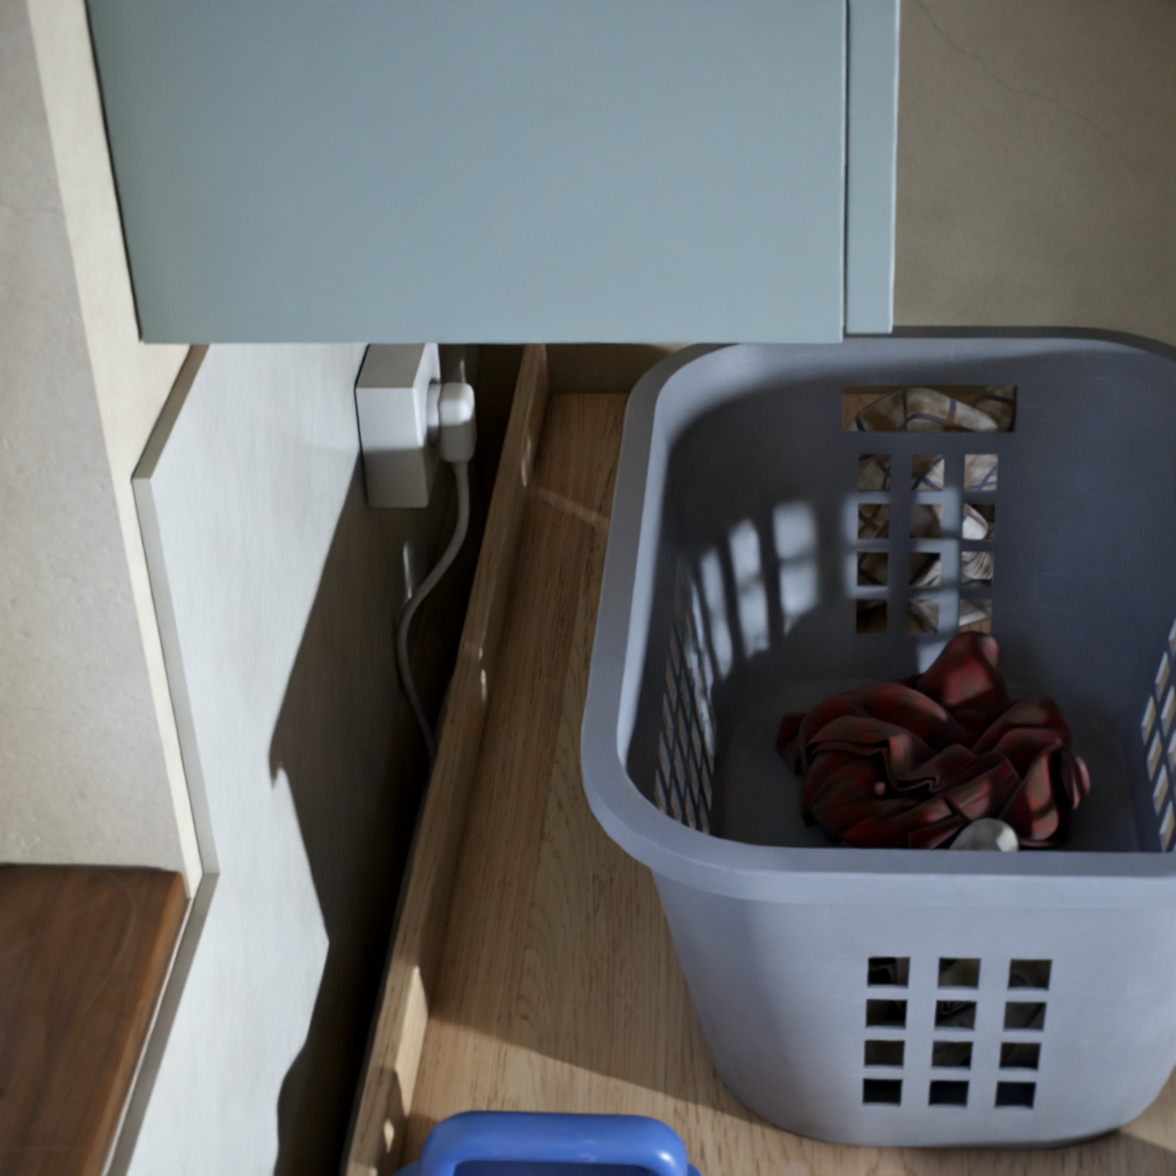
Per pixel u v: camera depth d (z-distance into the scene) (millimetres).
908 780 1415
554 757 1531
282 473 1208
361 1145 1197
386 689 1508
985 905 1069
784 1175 1233
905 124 1787
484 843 1464
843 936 1121
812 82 890
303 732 1263
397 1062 1246
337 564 1349
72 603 982
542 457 1838
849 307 945
